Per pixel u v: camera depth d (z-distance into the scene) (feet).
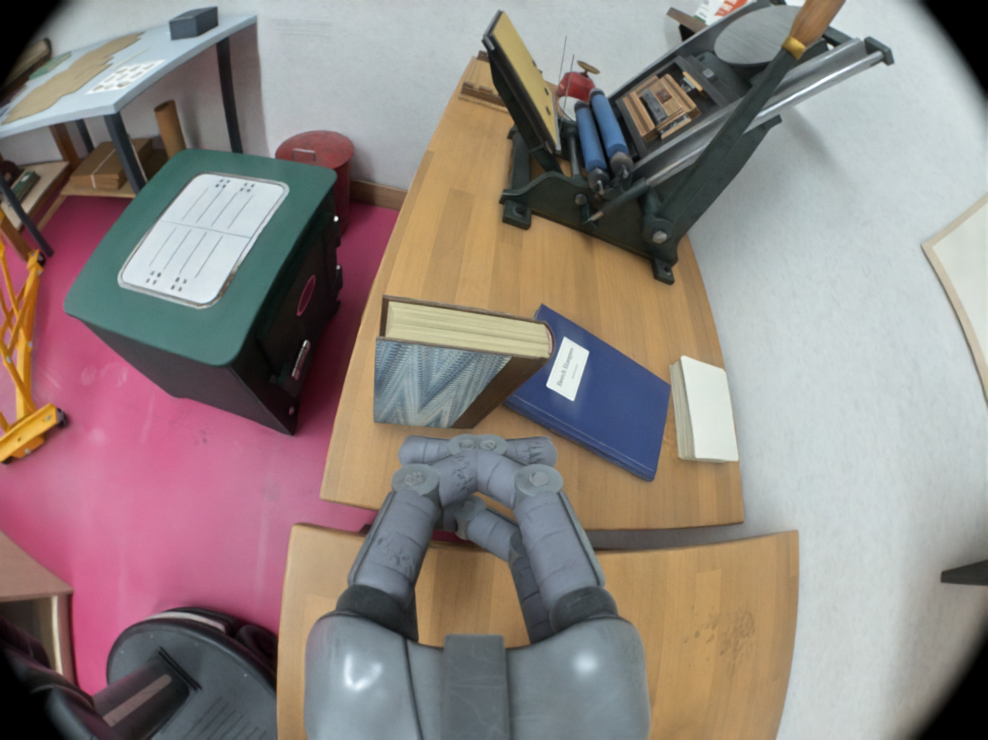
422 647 0.244
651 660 0.734
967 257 0.472
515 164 1.787
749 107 0.800
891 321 0.892
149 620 1.422
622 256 1.880
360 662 0.225
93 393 2.392
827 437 1.160
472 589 0.705
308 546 0.634
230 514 2.653
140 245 1.537
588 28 2.317
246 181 1.983
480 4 2.196
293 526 0.642
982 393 0.424
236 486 2.779
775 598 0.944
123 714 0.557
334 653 0.227
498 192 1.759
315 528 0.660
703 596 0.863
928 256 0.673
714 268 2.107
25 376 1.777
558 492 0.459
